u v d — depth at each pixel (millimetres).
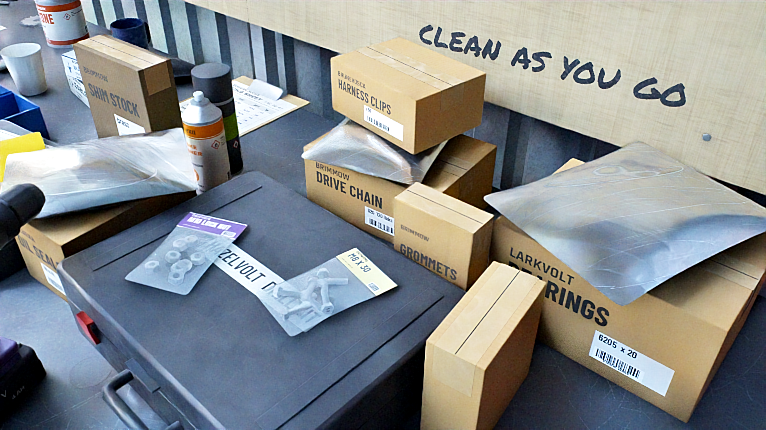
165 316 760
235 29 1733
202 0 1554
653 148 944
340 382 684
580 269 722
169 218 917
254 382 683
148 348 719
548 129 1258
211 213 928
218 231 878
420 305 777
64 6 1684
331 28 1324
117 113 1224
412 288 804
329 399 666
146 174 920
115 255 846
